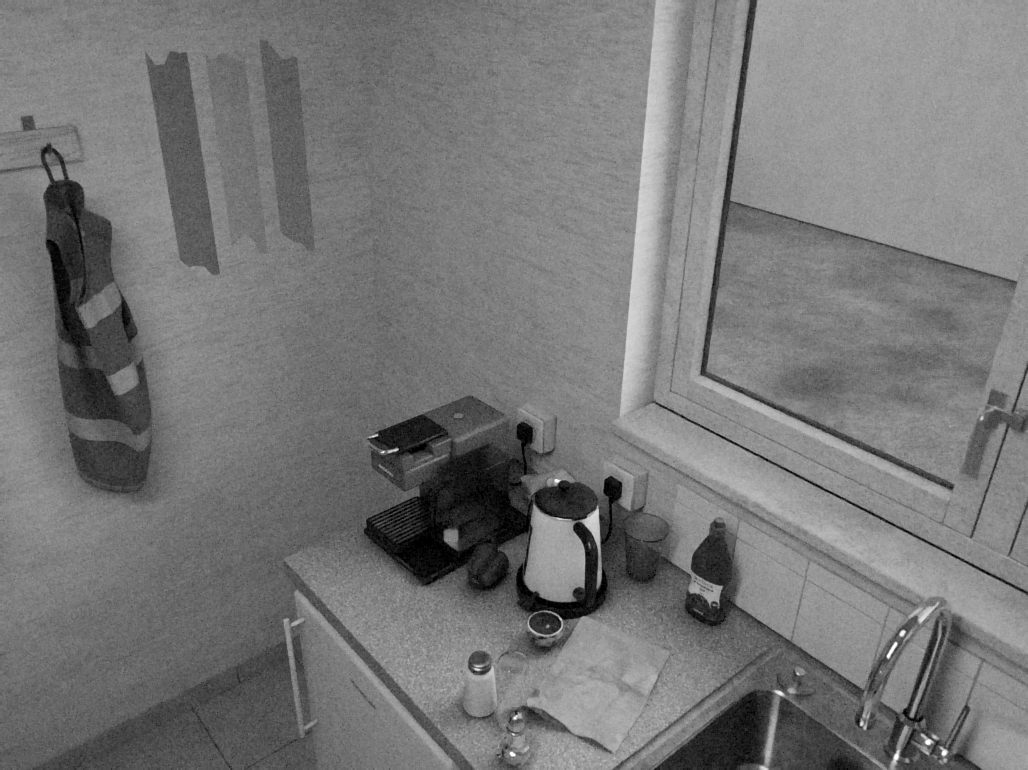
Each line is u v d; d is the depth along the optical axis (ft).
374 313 8.108
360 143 7.353
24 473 6.554
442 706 4.774
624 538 6.118
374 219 7.660
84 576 7.191
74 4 5.635
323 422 8.196
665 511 5.805
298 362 7.767
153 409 7.036
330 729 6.139
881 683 3.746
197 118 6.406
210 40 6.261
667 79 4.963
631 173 5.171
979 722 4.399
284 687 8.684
